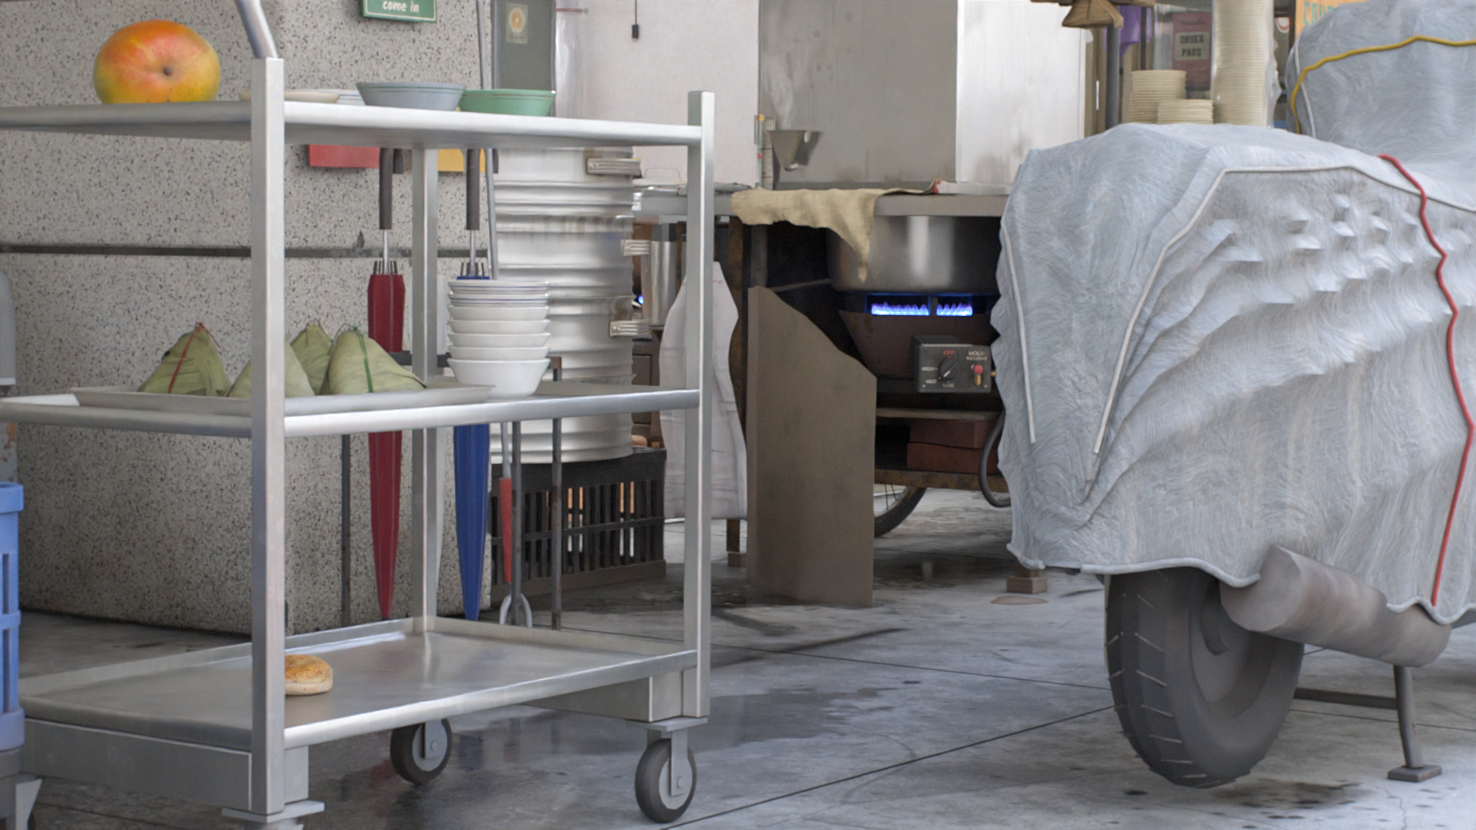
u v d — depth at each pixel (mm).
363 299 4991
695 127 3336
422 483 3627
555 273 5453
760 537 5627
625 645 3471
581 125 3163
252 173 2780
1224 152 3221
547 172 5430
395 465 4798
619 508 5716
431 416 2980
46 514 5200
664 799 3373
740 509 5811
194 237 4946
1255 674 3587
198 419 2842
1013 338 3277
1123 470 3186
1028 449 3245
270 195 2773
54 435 5178
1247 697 3562
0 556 2537
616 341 5591
